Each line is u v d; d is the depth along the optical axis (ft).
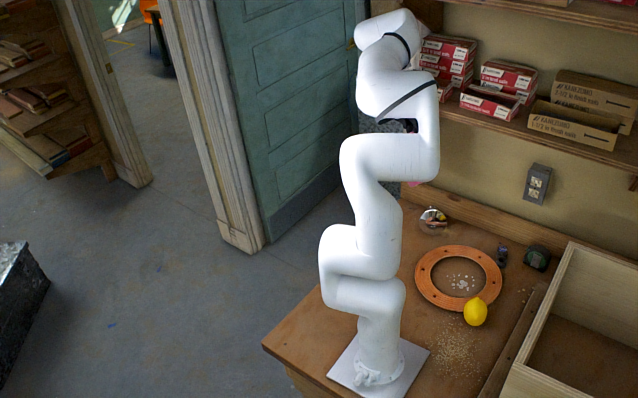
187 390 6.595
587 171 3.779
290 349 3.790
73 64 9.516
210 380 6.720
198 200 10.417
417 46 2.999
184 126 13.416
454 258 4.443
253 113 7.394
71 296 8.295
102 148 10.851
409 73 2.531
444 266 4.374
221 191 8.344
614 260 3.139
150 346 7.286
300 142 8.662
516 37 3.560
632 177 3.320
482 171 4.530
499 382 3.217
